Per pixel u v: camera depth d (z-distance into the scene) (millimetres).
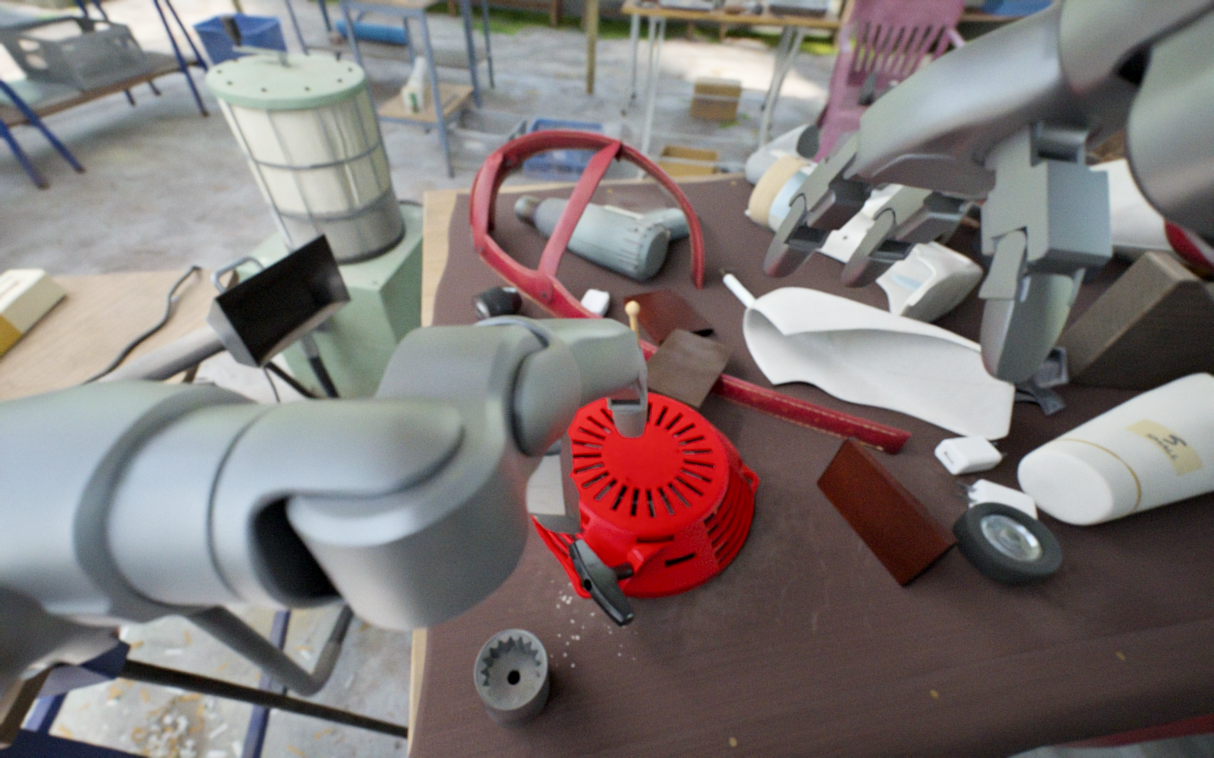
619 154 606
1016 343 204
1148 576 427
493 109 3546
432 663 356
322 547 120
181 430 141
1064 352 525
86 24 2852
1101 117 198
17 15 4200
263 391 1676
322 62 1171
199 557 128
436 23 5029
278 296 644
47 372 637
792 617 388
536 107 3612
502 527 138
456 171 2861
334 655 1089
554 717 336
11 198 2402
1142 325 516
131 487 132
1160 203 156
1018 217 202
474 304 594
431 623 136
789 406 507
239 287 541
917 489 473
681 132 3398
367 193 1255
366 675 1123
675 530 379
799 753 326
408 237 1418
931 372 513
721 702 347
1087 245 193
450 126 3303
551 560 410
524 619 377
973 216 792
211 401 159
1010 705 352
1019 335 203
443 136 2638
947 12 2504
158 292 753
